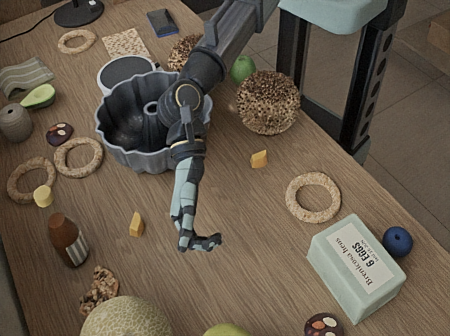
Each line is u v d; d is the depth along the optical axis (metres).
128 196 0.864
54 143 0.951
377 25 1.229
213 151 0.943
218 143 0.959
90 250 0.781
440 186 1.884
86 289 0.728
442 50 2.230
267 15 0.886
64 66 1.166
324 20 1.084
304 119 1.007
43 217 0.829
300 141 0.960
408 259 0.759
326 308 0.703
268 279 0.741
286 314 0.698
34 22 1.341
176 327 0.685
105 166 0.918
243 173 0.901
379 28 1.231
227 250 0.781
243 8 0.826
